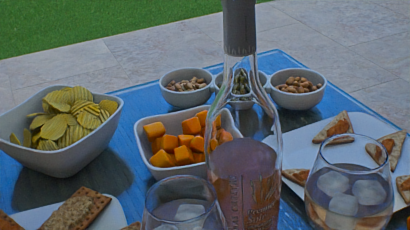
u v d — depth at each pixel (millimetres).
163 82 888
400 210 641
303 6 2347
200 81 893
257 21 2227
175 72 907
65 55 2059
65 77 1884
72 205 647
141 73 1866
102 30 2292
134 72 1878
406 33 2002
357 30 2062
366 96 1607
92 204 644
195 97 838
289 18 2231
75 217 627
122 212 637
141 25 2289
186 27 2227
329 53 1896
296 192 646
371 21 2134
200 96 842
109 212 645
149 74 1854
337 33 2051
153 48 2055
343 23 2137
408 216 631
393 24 2089
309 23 2164
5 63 2036
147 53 2017
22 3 2700
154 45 2081
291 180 670
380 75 1720
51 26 2398
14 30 2383
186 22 2279
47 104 765
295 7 2343
